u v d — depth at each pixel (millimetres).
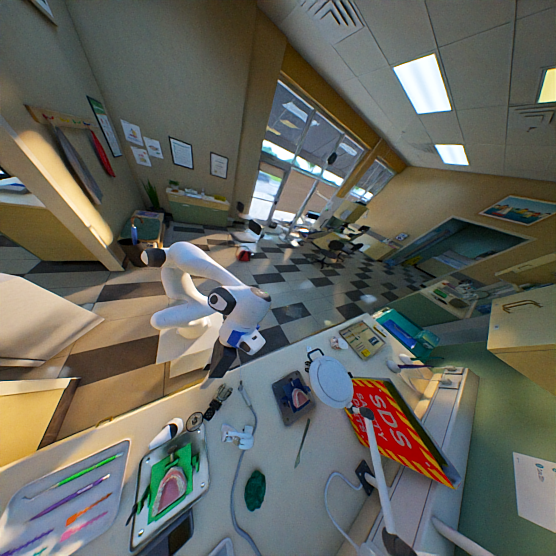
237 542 338
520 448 428
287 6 1560
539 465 381
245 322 317
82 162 1150
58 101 1083
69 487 330
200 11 1539
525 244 3085
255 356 1393
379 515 368
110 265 1602
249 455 444
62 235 1317
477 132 2295
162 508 316
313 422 553
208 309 587
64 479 334
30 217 1137
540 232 2939
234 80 1990
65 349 1042
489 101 1766
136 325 1302
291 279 2680
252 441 388
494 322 651
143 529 318
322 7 1433
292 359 725
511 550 287
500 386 657
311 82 2340
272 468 438
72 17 1371
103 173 1563
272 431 501
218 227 3602
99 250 1413
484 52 1351
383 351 948
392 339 1068
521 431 466
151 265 494
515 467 394
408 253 6192
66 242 1378
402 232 4856
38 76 946
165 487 334
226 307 323
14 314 729
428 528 322
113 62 1613
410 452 410
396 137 3260
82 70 1434
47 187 936
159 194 2848
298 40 1884
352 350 880
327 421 568
